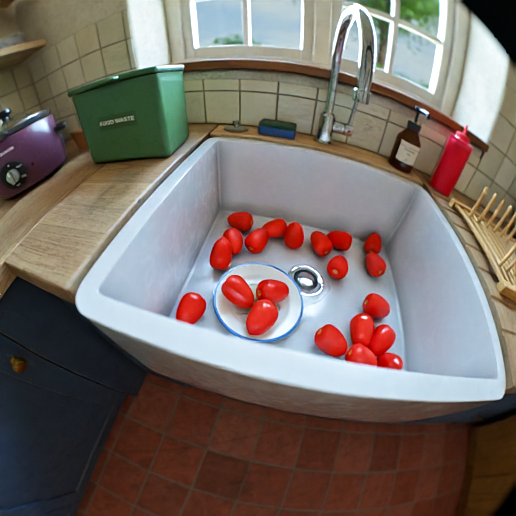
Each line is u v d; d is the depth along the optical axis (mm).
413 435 593
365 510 432
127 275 266
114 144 372
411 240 372
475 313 156
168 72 281
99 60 423
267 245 539
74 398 514
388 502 412
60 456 439
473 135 191
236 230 506
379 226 470
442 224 259
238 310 428
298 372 151
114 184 341
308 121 447
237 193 576
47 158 389
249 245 497
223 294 420
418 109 238
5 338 294
